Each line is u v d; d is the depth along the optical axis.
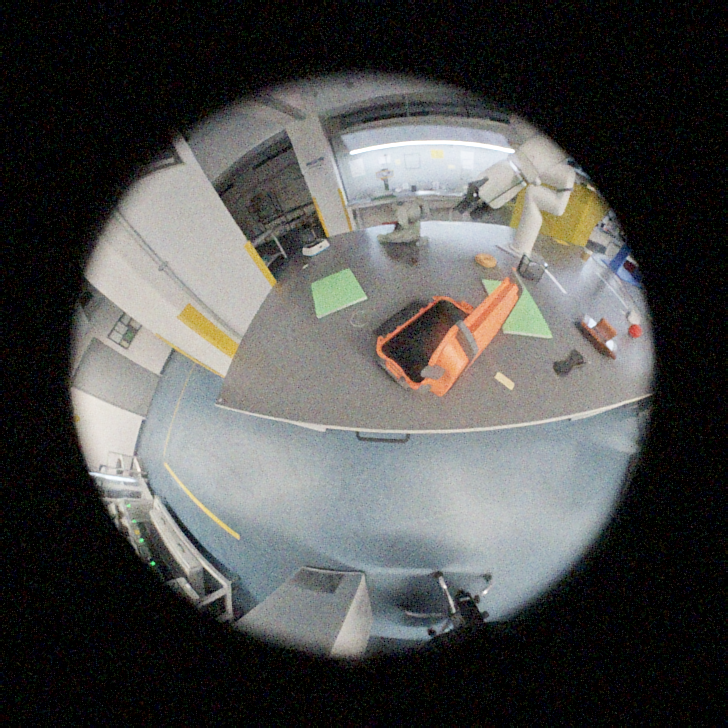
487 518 0.619
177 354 2.815
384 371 0.360
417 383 0.282
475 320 0.164
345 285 0.540
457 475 0.819
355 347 0.409
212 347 0.540
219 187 2.780
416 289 0.468
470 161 1.105
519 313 0.333
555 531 0.364
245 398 0.415
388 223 2.231
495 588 0.314
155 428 1.762
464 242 0.580
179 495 1.036
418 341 0.369
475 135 0.733
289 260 3.154
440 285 0.457
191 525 0.833
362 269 0.592
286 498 0.953
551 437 0.701
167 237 0.231
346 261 0.660
